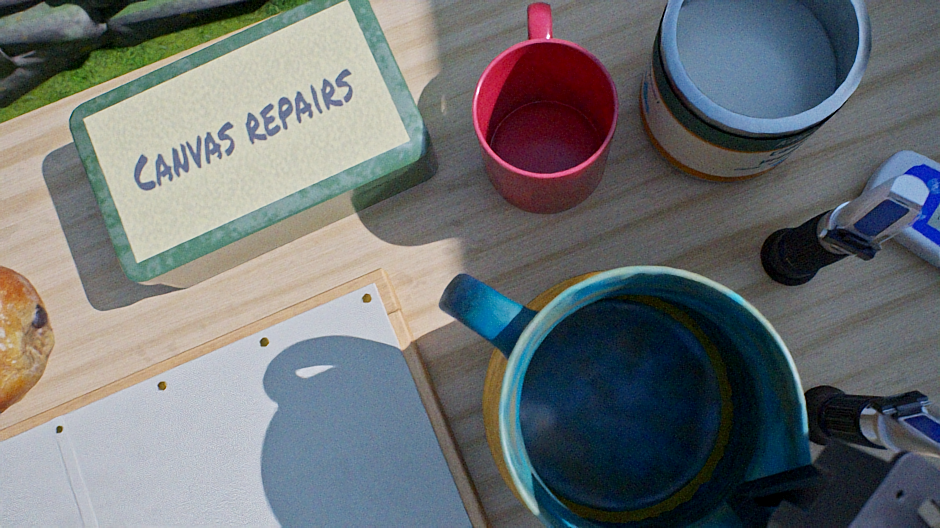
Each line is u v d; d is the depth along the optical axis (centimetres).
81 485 50.7
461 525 48.8
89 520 50.4
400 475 49.5
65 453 51.1
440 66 55.1
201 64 49.8
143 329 54.1
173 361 51.8
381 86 48.8
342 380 50.5
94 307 54.5
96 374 53.9
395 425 49.9
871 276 51.1
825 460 24.0
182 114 49.4
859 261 51.2
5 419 53.9
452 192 53.8
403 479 49.4
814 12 46.8
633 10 54.7
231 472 50.2
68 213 55.6
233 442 50.5
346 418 50.2
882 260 51.1
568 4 55.1
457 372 52.1
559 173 43.5
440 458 49.4
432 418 50.0
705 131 43.7
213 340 51.8
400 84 48.7
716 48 47.3
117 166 49.3
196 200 48.6
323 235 54.1
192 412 50.9
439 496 49.1
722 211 52.3
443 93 54.8
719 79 47.0
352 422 50.1
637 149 53.3
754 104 46.6
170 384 51.3
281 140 48.7
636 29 54.5
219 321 53.8
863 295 50.9
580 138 53.3
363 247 53.7
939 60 52.7
